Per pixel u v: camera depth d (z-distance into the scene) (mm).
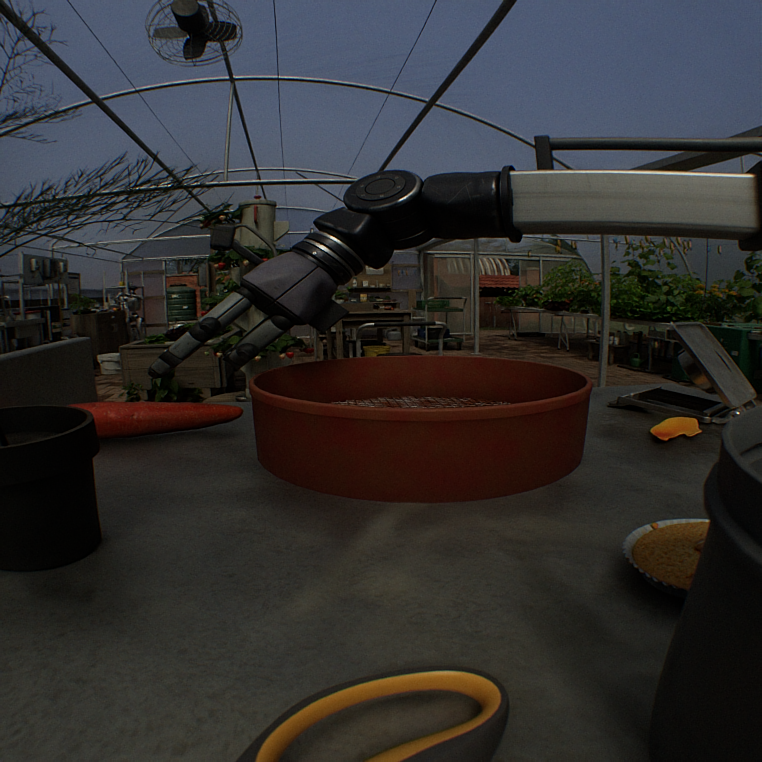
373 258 420
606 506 259
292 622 162
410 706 115
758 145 299
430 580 193
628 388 604
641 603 160
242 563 207
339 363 478
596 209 345
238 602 174
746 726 57
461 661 136
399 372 499
